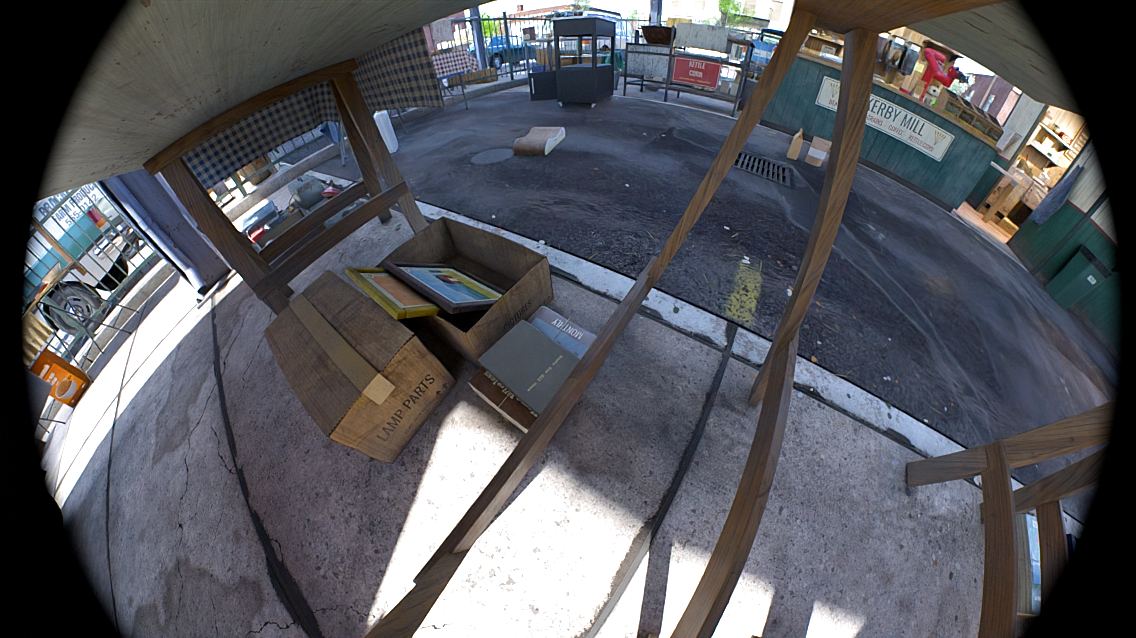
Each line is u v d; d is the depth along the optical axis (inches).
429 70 22.11
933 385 21.83
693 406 24.19
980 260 40.84
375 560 16.06
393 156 76.30
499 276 35.37
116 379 23.66
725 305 31.42
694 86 103.15
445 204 49.35
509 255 31.22
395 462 21.42
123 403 20.48
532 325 26.10
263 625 10.11
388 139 74.22
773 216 44.68
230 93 10.15
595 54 79.91
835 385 23.99
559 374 21.88
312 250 28.05
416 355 20.49
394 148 77.42
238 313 34.67
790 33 6.31
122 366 26.21
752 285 33.42
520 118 91.02
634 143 67.47
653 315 30.91
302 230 33.10
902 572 11.48
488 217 44.97
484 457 22.03
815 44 90.56
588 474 21.08
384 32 15.21
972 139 39.38
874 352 25.93
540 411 20.04
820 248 11.57
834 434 20.83
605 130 75.78
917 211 55.35
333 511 18.08
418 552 16.91
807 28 5.81
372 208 33.16
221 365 27.52
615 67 167.40
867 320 29.09
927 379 22.50
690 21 134.06
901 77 52.86
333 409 15.66
